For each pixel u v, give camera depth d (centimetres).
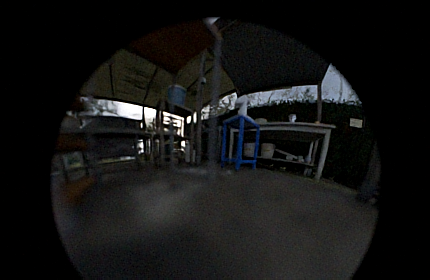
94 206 15.7
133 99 145.4
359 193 23.8
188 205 24.9
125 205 20.2
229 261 10.5
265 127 106.0
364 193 20.2
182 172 63.9
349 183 65.6
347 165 83.5
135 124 61.0
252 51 58.8
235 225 18.1
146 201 24.2
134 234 12.4
